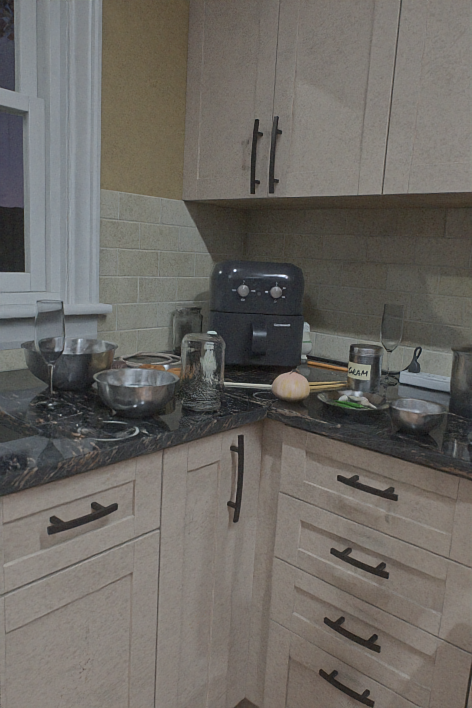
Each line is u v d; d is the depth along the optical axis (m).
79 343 1.415
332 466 1.191
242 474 1.204
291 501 1.264
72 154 1.475
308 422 1.181
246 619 1.403
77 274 1.544
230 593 1.299
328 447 1.184
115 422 1.070
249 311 1.540
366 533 1.143
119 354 1.705
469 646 1.022
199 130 1.721
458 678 1.042
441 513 1.041
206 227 1.893
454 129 1.226
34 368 1.243
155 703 1.165
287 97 1.495
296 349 1.570
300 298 1.568
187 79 1.730
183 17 1.688
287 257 1.942
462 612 1.024
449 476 1.016
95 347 1.409
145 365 1.475
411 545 1.079
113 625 1.050
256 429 1.306
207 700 1.303
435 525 1.051
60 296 1.558
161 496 1.084
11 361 1.449
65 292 1.539
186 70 1.728
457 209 1.545
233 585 1.338
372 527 1.132
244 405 1.240
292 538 1.273
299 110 1.483
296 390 1.261
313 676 1.282
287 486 1.268
